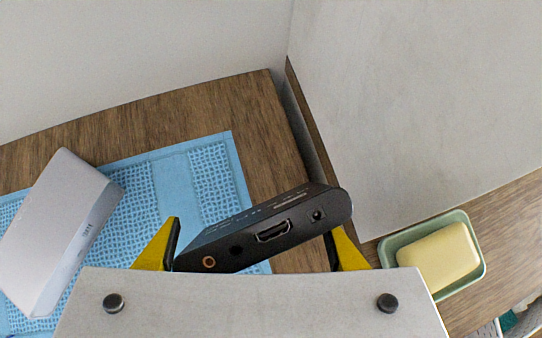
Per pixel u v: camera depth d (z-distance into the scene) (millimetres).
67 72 263
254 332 69
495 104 94
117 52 266
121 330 66
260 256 125
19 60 224
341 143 260
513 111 87
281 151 325
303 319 73
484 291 257
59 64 250
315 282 83
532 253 271
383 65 163
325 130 291
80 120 332
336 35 209
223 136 326
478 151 109
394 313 74
